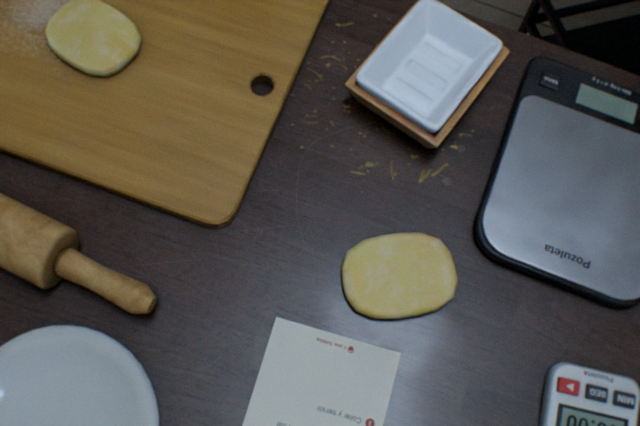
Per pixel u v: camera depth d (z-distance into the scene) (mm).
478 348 558
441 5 615
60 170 592
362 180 608
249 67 628
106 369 534
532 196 584
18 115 607
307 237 588
